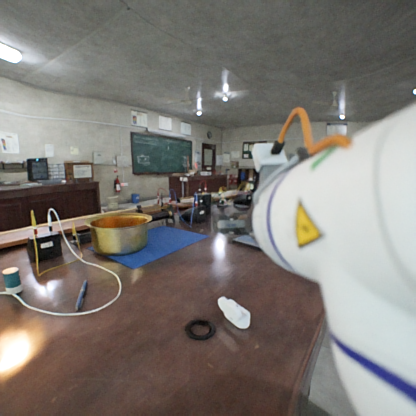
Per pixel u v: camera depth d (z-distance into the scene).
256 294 0.566
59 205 3.379
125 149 6.911
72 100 5.372
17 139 4.524
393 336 0.089
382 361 0.095
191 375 0.335
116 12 2.447
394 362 0.092
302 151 0.176
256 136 10.231
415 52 3.663
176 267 0.708
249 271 0.688
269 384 0.313
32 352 0.360
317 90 4.993
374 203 0.076
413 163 0.064
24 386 0.315
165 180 8.465
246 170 10.477
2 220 2.735
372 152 0.082
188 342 0.407
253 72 4.263
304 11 2.449
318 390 1.156
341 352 0.116
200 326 0.450
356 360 0.105
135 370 0.339
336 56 3.311
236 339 0.415
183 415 0.269
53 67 3.769
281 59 3.555
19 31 2.932
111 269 0.691
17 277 0.519
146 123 7.413
